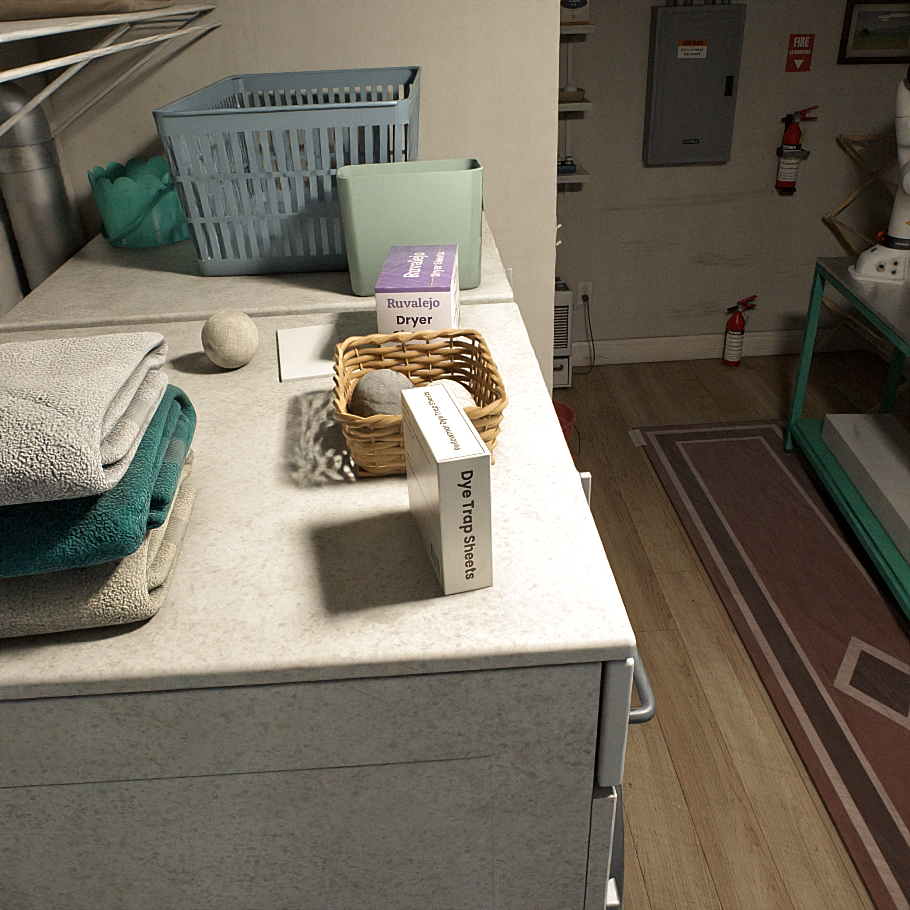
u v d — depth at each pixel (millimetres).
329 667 567
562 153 3712
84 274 1358
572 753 622
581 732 612
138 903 685
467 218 1152
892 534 2597
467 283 1202
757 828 1927
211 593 631
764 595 2633
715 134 3597
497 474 764
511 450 801
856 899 1766
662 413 3741
